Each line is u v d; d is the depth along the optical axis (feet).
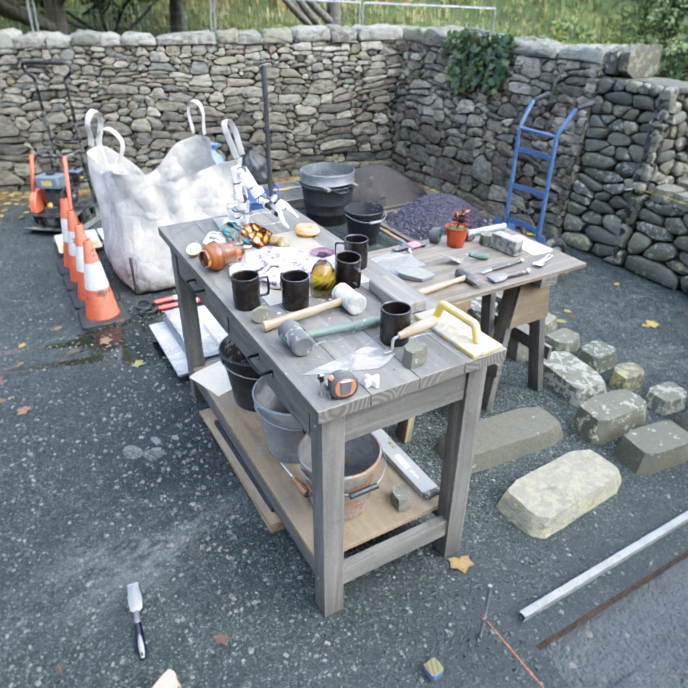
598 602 6.700
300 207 18.067
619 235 14.316
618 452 8.717
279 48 19.353
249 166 19.436
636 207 13.870
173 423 9.366
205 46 18.753
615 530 7.590
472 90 17.691
